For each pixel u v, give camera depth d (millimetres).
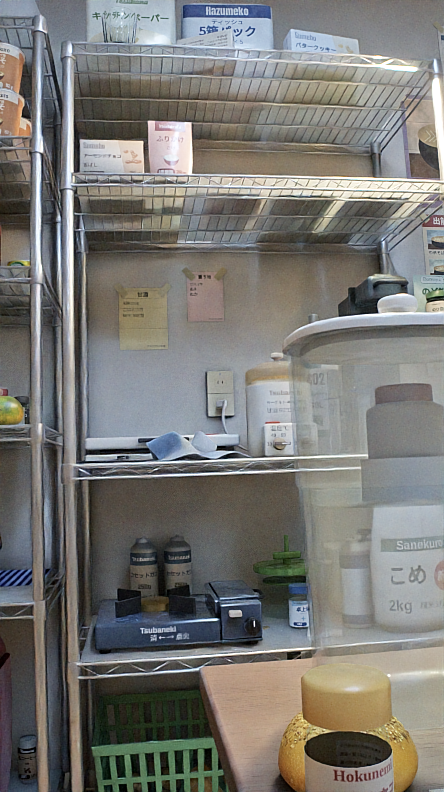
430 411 435
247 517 1747
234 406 1775
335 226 1707
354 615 1418
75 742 1222
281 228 1765
